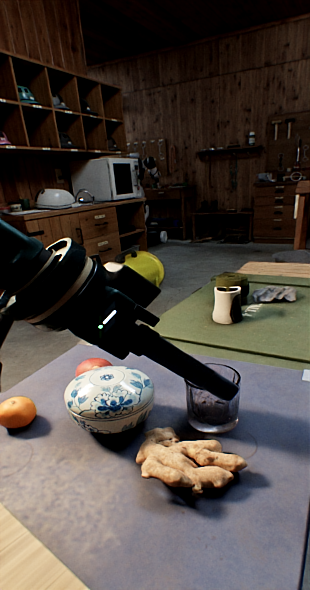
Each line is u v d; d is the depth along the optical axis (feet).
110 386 1.738
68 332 7.659
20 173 8.864
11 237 0.661
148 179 18.728
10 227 0.664
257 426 1.828
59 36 9.342
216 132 16.339
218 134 16.337
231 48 14.754
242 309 4.195
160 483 1.525
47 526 1.365
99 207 9.171
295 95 14.470
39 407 2.102
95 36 14.104
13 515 1.360
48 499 1.483
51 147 8.431
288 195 14.308
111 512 1.406
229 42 14.698
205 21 13.385
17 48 8.318
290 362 2.976
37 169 9.306
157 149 17.795
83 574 1.190
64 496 1.492
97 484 1.541
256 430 1.800
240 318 3.826
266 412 1.930
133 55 16.467
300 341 3.327
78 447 1.764
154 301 9.241
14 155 8.642
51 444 1.796
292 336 3.437
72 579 1.123
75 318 0.715
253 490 1.462
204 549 1.244
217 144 16.534
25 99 7.558
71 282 0.689
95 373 1.864
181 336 3.514
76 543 1.294
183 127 16.880
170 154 17.506
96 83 9.204
